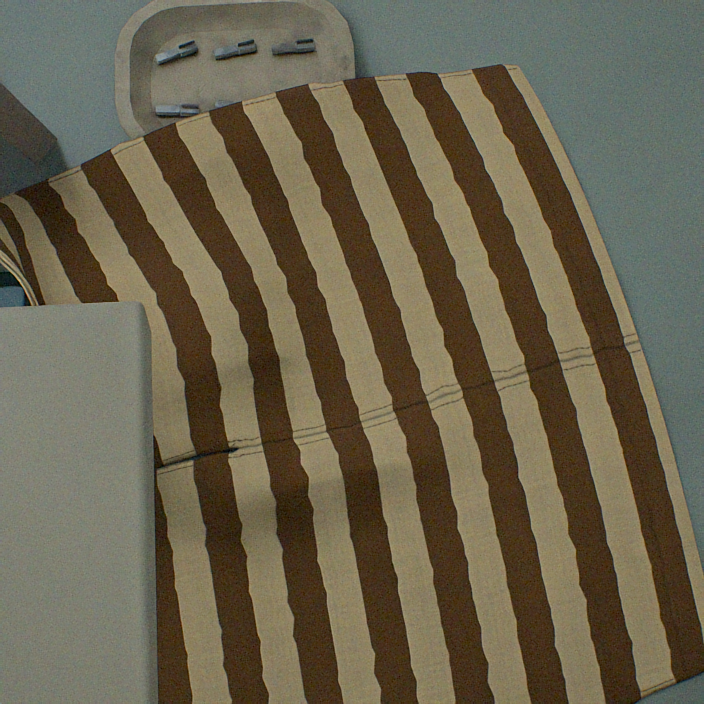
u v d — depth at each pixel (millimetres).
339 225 984
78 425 404
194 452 924
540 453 941
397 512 930
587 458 940
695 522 931
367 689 902
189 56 1018
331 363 957
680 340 964
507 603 916
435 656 907
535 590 918
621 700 899
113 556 395
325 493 920
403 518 930
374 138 993
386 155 993
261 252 971
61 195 987
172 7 1016
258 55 1018
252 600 916
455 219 985
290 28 1023
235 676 901
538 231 983
